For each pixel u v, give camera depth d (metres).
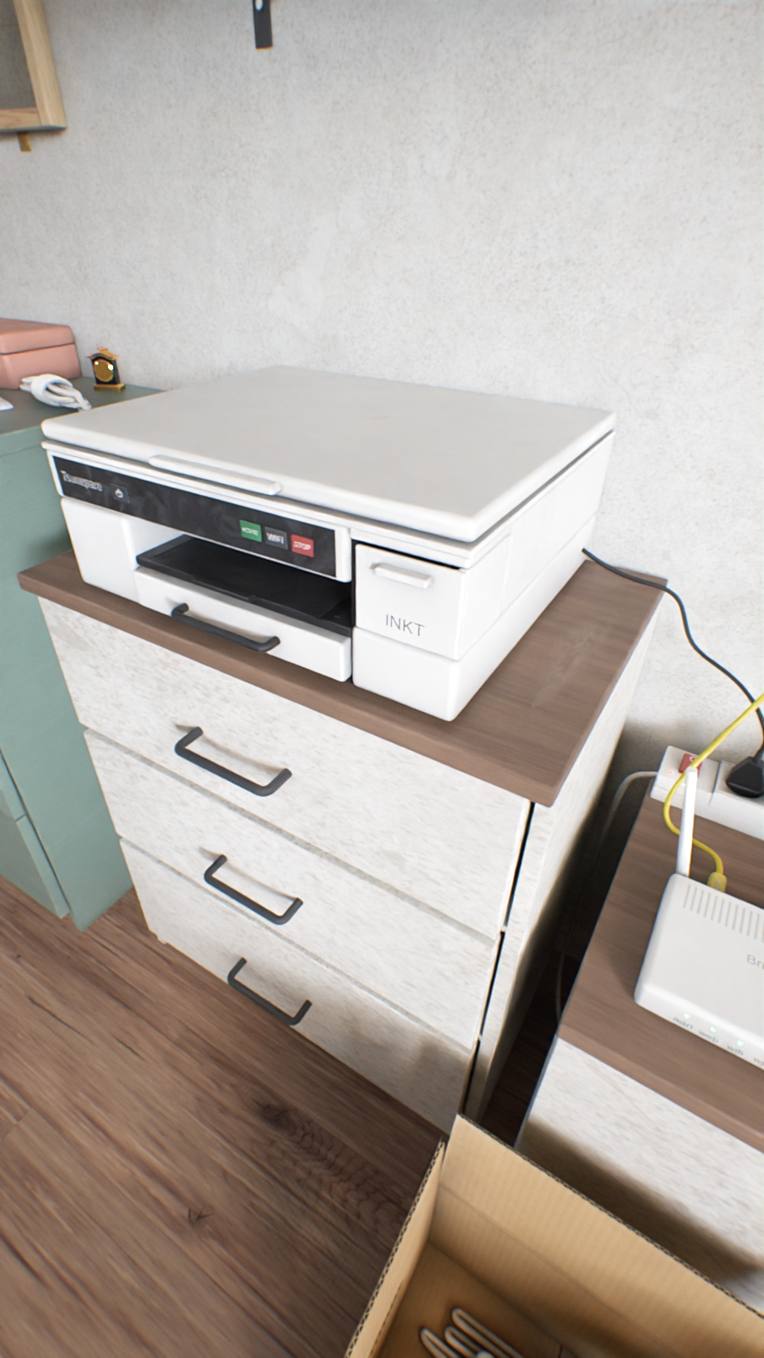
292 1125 0.868
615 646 0.562
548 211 0.581
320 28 0.604
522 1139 0.657
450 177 0.608
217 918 0.848
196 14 0.656
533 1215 0.590
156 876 0.890
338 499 0.419
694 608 0.688
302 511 0.438
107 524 0.563
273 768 0.594
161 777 0.728
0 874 1.191
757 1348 0.503
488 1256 0.684
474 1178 0.617
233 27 0.643
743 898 0.610
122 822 0.857
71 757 0.955
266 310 0.782
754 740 0.726
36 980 1.027
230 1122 0.870
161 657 0.601
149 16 0.682
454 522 0.383
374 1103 0.891
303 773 0.572
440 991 0.635
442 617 0.416
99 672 0.681
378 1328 0.586
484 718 0.478
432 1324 0.710
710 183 0.514
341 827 0.583
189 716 0.628
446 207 0.623
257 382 0.684
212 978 1.034
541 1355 0.692
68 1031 0.964
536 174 0.572
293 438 0.511
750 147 0.492
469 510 0.389
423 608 0.420
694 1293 0.518
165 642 0.576
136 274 0.858
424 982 0.643
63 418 0.551
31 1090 0.898
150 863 0.877
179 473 0.493
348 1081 0.913
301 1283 0.739
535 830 0.482
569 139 0.547
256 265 0.759
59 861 1.000
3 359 0.874
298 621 0.501
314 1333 0.706
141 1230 0.776
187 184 0.755
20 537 0.779
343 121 0.633
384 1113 0.881
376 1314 0.535
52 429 0.541
